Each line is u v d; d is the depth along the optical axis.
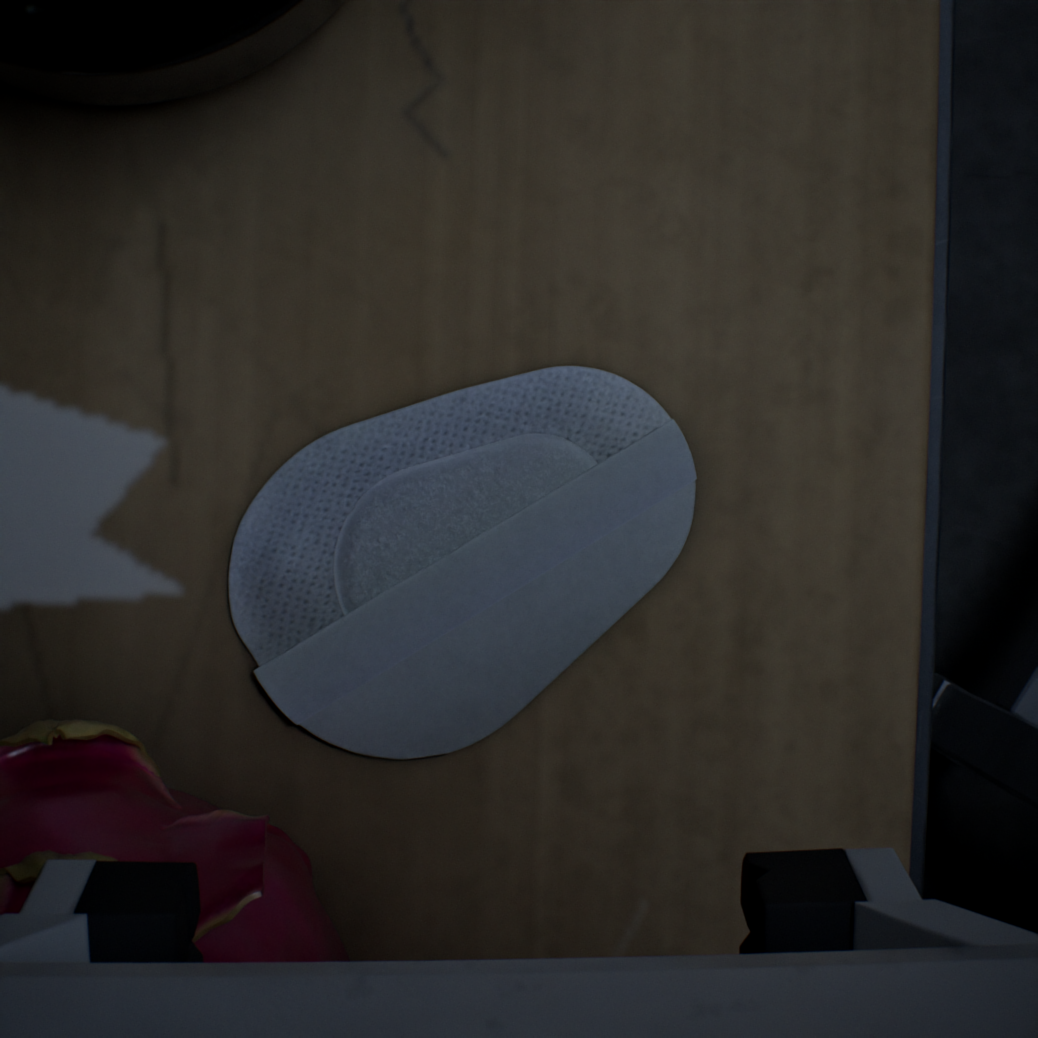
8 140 0.372
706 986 0.161
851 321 0.384
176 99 0.374
